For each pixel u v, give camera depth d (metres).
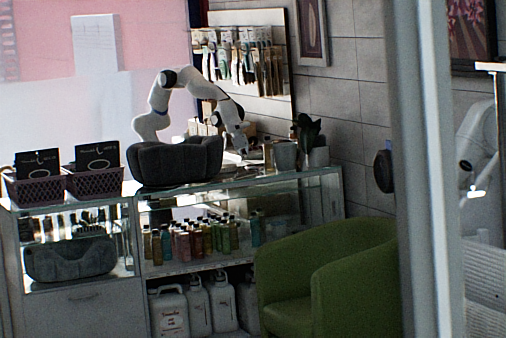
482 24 4.583
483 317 3.292
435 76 1.851
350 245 5.389
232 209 6.748
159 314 5.761
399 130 1.852
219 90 6.352
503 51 4.485
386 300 4.914
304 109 6.370
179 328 5.803
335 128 6.026
